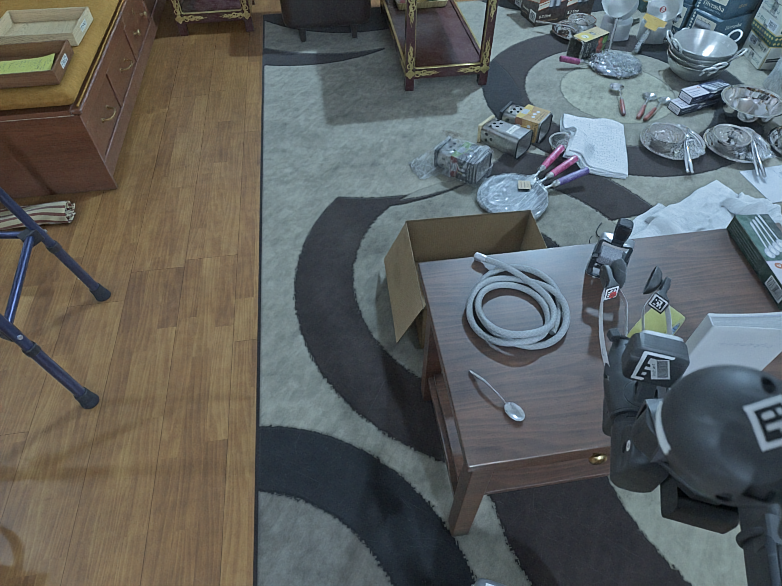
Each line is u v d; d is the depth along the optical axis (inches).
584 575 50.25
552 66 113.01
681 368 20.04
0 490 55.86
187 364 65.79
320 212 83.35
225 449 58.69
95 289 70.71
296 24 114.26
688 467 7.05
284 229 80.89
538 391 38.75
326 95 105.73
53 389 63.58
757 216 48.37
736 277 45.83
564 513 53.90
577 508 54.21
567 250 47.97
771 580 14.21
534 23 124.98
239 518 53.97
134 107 103.65
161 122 100.26
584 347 41.21
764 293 44.67
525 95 105.53
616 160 90.45
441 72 104.72
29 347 53.62
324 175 89.33
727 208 81.32
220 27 126.13
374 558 51.25
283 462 57.40
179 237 80.27
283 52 117.36
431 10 121.12
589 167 89.22
